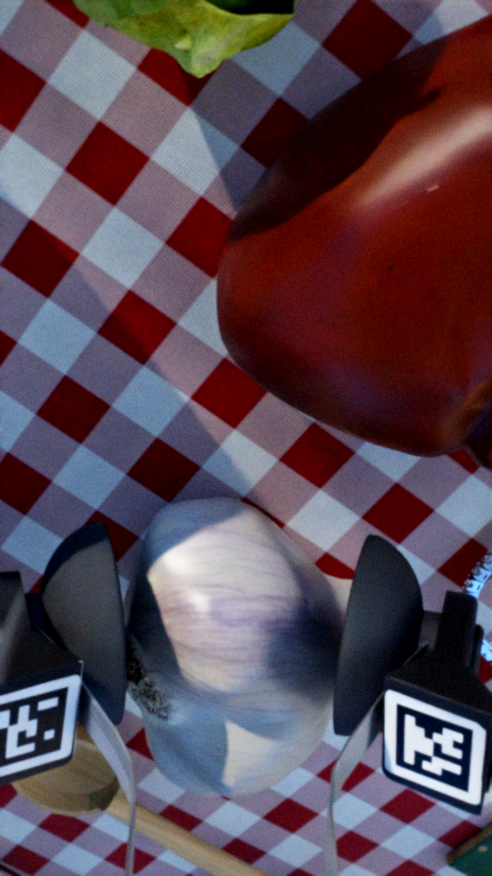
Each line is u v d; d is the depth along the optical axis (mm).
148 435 217
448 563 232
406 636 176
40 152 187
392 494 223
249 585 182
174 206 191
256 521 196
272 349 162
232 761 195
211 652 178
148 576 187
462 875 294
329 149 152
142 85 180
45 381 211
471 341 148
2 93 181
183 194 190
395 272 145
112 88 180
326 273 149
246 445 218
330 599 206
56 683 152
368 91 154
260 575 185
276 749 195
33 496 226
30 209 192
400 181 142
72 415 215
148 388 212
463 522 226
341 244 147
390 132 146
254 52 176
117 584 173
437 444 165
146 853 292
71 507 228
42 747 157
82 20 174
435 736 153
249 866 278
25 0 172
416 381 154
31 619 179
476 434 165
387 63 176
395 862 291
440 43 153
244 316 163
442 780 155
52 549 234
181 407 214
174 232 194
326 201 148
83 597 173
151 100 181
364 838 285
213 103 181
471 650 166
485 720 145
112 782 265
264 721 193
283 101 180
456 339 148
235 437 217
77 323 204
